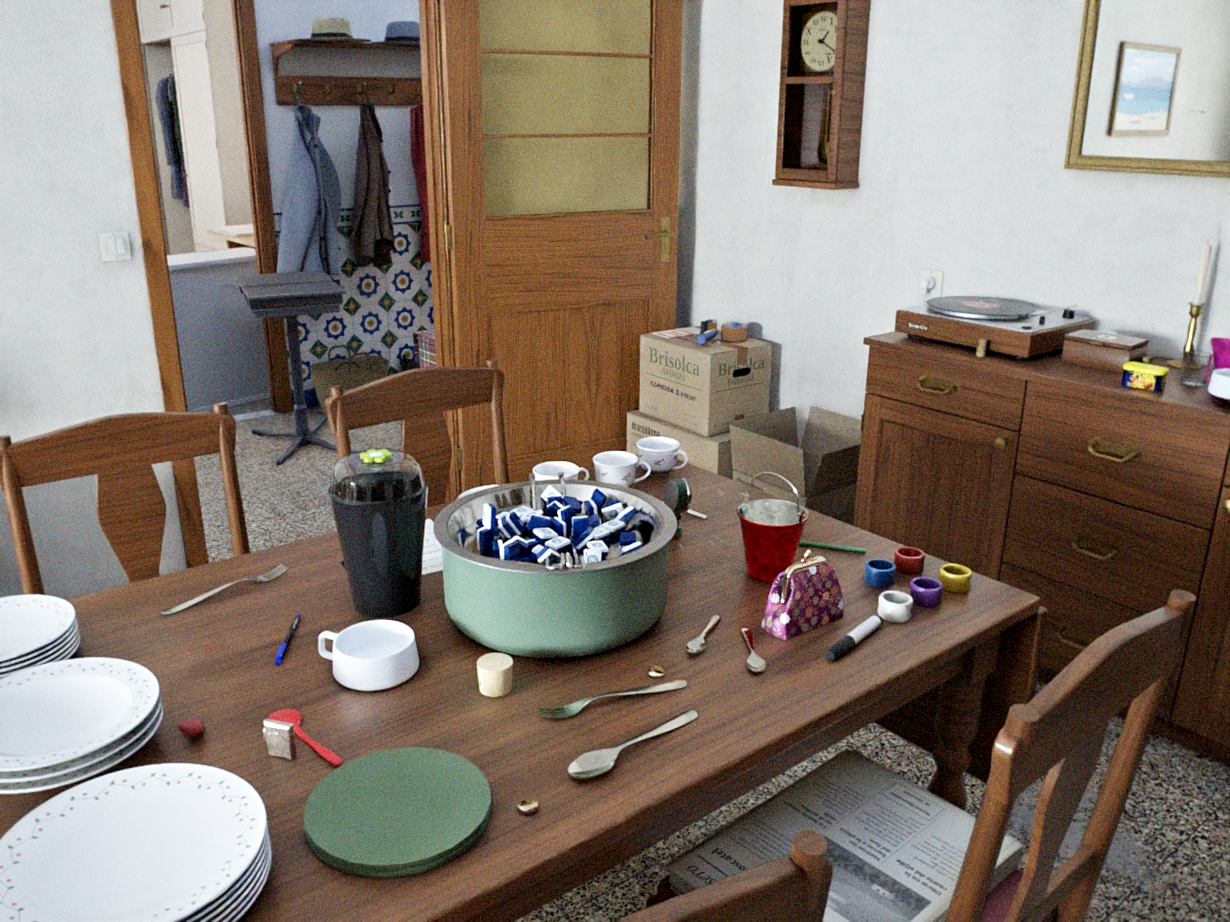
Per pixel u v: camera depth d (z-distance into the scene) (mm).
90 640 1375
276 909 908
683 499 1693
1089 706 985
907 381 2785
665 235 3753
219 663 1321
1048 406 2469
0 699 1129
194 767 1013
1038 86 2769
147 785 992
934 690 1723
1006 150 2883
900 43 3081
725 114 3713
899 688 1413
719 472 3578
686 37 3788
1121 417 2329
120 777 997
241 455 4493
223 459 1864
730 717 1209
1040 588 2585
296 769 1107
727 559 1640
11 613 1352
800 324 3635
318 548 1675
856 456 3277
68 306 2779
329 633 1313
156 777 1001
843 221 3392
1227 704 2263
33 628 1317
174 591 1520
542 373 3735
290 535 3641
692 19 3745
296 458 4456
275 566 1607
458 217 3388
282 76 4685
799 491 3248
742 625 1428
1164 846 2081
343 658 1254
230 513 1889
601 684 1279
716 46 3679
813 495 3249
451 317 3543
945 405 2703
